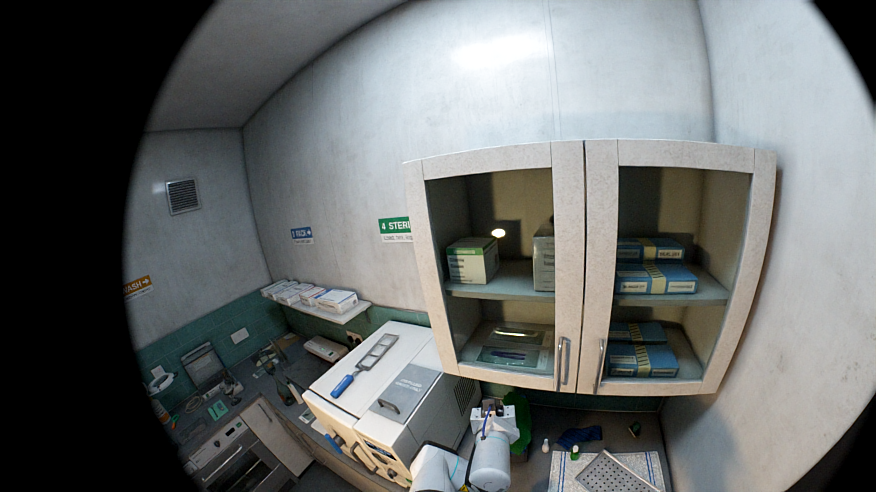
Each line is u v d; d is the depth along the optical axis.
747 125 0.389
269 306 1.499
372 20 0.678
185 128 0.690
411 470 0.421
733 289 0.402
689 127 0.567
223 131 0.989
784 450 0.213
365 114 0.828
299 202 1.111
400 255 0.996
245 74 0.635
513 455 0.742
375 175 0.905
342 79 0.801
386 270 1.049
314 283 1.295
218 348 1.014
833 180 0.185
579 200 0.436
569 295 0.501
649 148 0.371
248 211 1.311
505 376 0.629
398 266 1.019
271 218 1.270
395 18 0.660
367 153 0.883
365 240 1.031
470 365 0.659
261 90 0.837
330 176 0.980
